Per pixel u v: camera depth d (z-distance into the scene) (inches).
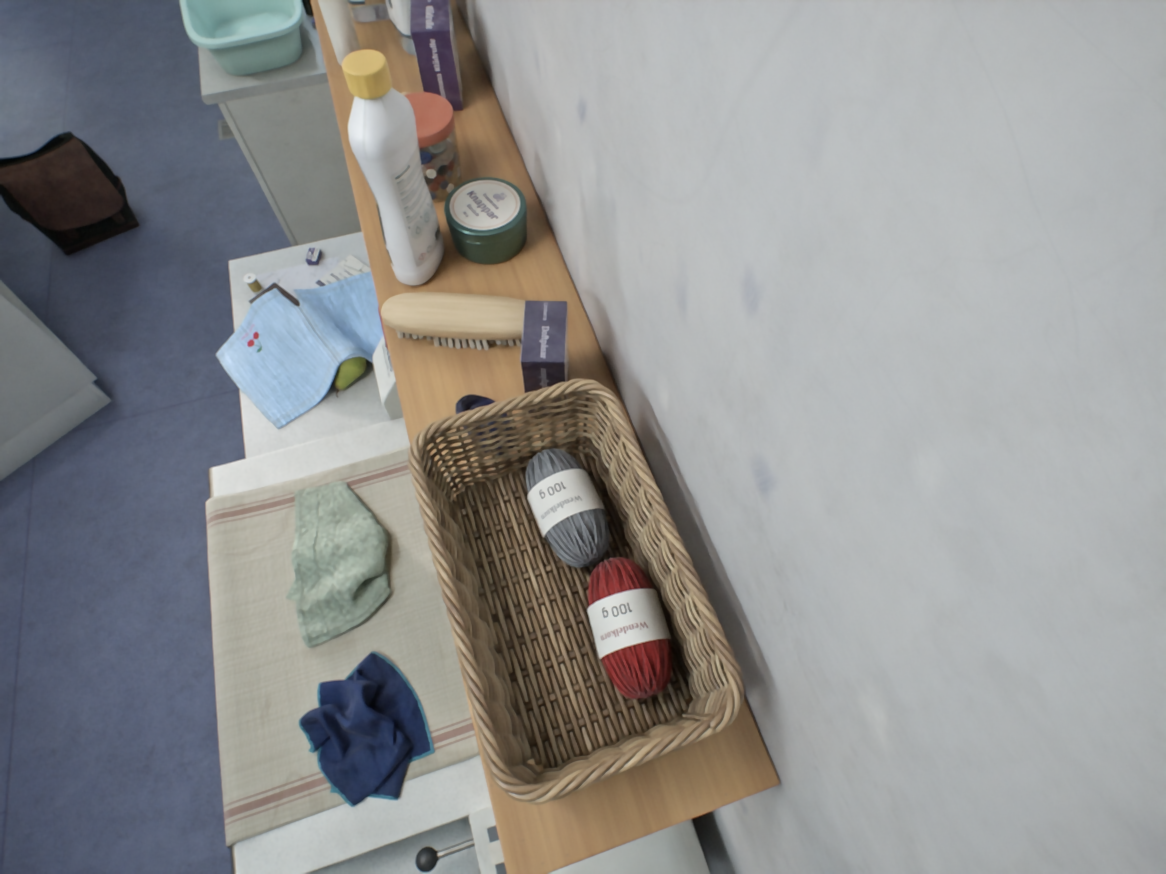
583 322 28.15
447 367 26.99
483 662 18.94
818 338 11.09
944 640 9.97
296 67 69.07
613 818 19.33
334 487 45.21
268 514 44.67
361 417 53.18
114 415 89.59
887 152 8.31
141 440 87.76
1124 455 6.34
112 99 122.44
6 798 67.51
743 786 19.74
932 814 11.72
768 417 13.81
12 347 76.46
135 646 74.95
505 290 28.98
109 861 64.97
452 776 37.19
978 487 8.39
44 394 82.71
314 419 53.07
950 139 7.31
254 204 109.23
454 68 32.85
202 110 120.96
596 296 25.88
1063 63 5.87
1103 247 5.98
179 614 76.73
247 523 44.32
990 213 7.07
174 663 74.09
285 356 55.24
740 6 10.60
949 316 8.06
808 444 12.45
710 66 12.09
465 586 20.63
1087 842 8.21
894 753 12.48
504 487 24.19
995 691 9.15
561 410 22.52
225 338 95.94
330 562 41.97
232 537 43.78
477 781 37.08
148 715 71.46
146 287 100.52
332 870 38.42
